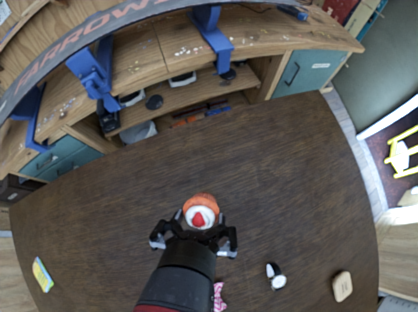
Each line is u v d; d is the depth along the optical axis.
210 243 0.230
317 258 0.390
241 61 0.834
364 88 1.038
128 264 0.393
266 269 0.390
